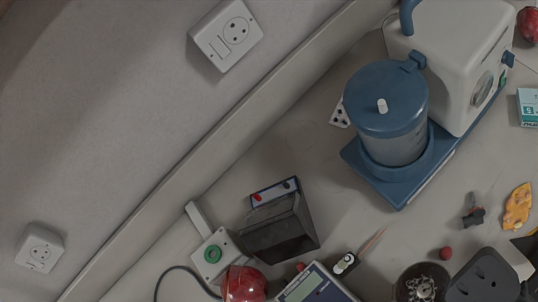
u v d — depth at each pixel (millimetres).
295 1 553
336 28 622
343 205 524
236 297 446
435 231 431
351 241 487
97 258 584
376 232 476
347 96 397
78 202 511
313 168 584
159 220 632
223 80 565
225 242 537
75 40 370
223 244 537
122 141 508
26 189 426
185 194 636
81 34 371
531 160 393
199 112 574
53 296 580
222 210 627
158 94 503
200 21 467
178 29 460
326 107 636
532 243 201
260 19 535
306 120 642
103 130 475
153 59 464
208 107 579
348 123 594
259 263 538
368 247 470
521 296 151
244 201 615
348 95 397
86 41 381
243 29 491
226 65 503
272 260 510
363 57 655
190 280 579
